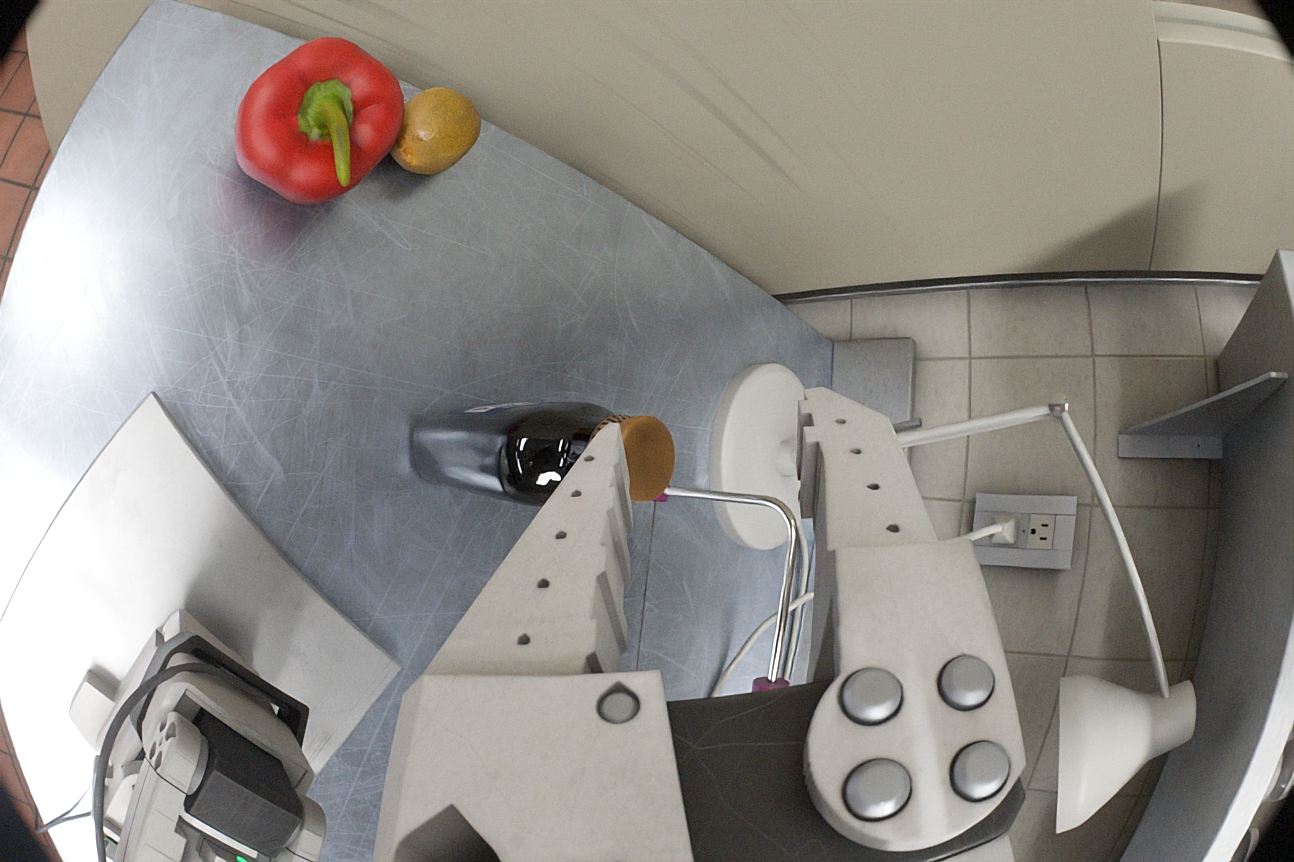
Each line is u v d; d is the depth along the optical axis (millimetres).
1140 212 297
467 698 53
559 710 52
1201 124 168
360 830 232
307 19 248
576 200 360
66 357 134
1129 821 264
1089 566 405
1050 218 369
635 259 402
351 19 259
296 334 232
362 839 231
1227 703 173
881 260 543
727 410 465
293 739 129
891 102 306
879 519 76
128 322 162
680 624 443
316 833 97
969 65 244
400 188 268
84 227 133
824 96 320
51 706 95
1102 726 231
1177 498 344
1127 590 367
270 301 220
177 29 142
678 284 437
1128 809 273
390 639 267
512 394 329
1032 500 448
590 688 54
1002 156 318
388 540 271
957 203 401
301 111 170
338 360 250
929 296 584
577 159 451
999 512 489
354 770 239
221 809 76
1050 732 381
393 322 272
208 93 172
